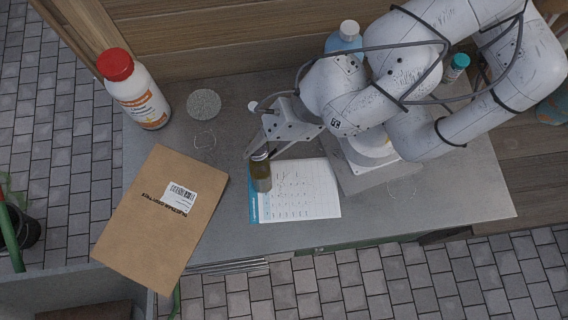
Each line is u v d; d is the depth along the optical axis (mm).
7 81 2004
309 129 629
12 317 1230
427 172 893
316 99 542
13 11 2162
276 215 861
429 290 1628
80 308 1274
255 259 922
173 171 891
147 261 825
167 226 851
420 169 895
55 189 1799
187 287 1642
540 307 1604
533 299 1612
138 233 846
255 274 1657
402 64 464
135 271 819
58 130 1905
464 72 984
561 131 1270
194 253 834
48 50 2069
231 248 837
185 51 878
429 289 1629
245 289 1638
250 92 971
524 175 1219
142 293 1210
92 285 1177
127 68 726
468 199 870
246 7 772
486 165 897
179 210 863
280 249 835
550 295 1616
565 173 1220
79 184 1806
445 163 900
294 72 990
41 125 1915
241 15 792
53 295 1194
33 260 1688
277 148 728
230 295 1630
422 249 1687
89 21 746
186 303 1620
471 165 898
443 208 863
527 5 481
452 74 931
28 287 1131
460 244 1693
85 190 1796
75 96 1969
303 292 1630
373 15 853
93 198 1782
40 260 1688
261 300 1625
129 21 761
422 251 1684
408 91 465
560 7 748
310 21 841
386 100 479
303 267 1666
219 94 970
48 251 1700
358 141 827
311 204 869
